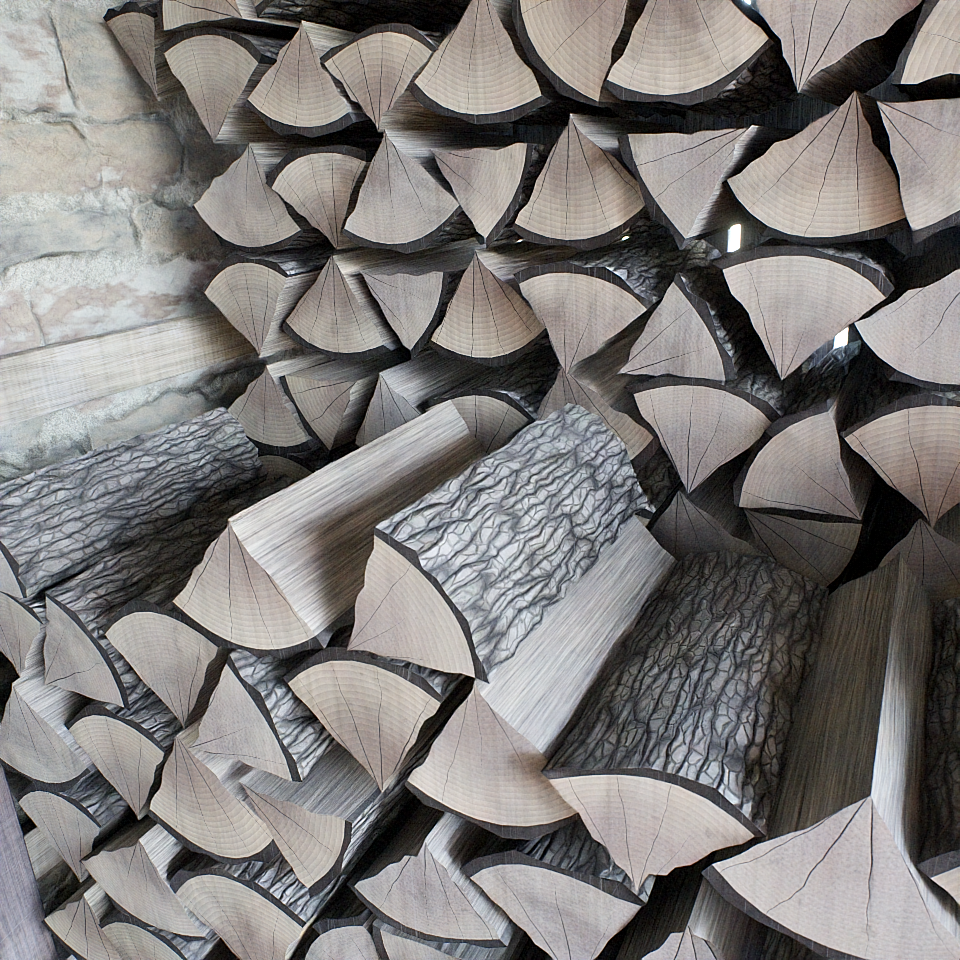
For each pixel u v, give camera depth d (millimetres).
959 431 730
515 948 708
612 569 759
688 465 861
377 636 598
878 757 485
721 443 840
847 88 847
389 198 901
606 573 749
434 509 606
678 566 806
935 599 798
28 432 1019
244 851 738
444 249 1169
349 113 907
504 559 617
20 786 1057
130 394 1142
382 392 997
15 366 930
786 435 800
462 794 608
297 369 1090
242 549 624
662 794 519
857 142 709
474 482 657
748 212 768
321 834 681
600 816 545
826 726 555
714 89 744
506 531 633
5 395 924
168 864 809
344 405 1018
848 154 715
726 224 910
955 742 538
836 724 551
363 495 732
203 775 732
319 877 700
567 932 609
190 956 837
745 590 722
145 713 783
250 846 732
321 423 1045
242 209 1015
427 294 939
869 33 677
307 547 661
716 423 836
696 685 595
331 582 663
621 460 814
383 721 629
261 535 638
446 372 1076
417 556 558
